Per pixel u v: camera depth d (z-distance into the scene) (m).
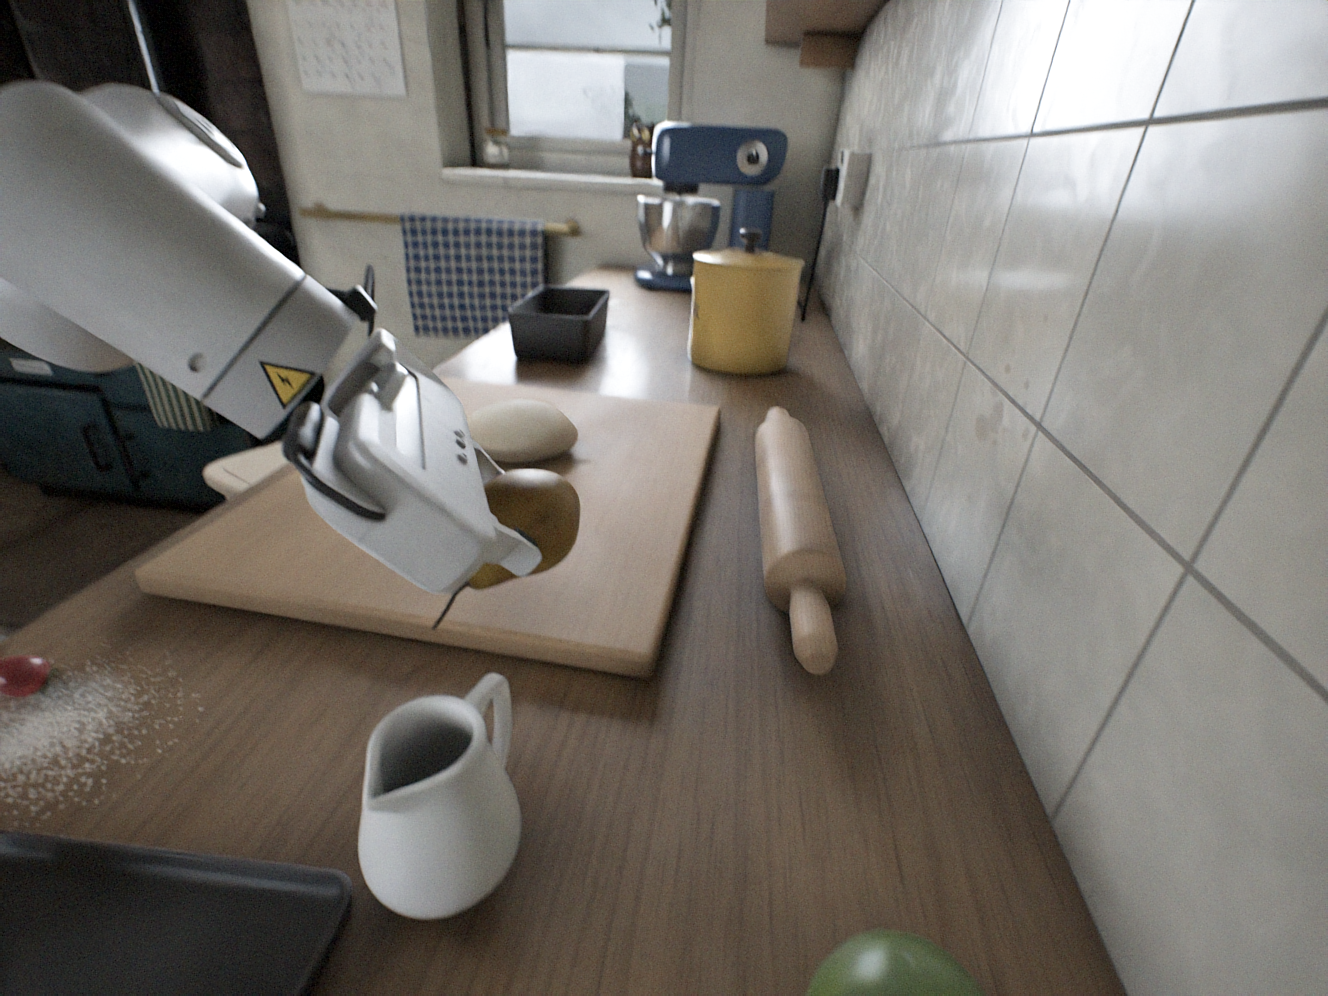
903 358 0.706
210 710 0.357
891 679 0.404
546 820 0.308
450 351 2.078
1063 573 0.332
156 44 2.058
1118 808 0.269
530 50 1.896
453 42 1.815
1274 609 0.206
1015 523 0.393
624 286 1.568
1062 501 0.341
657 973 0.252
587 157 1.975
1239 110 0.247
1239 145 0.245
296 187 1.910
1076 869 0.293
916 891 0.285
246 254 0.268
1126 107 0.324
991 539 0.425
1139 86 0.315
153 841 0.290
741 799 0.323
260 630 0.417
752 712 0.375
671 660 0.411
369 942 0.257
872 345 0.880
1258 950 0.199
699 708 0.376
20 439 2.175
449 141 1.850
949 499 0.513
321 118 1.810
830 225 1.508
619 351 1.047
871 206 1.003
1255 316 0.228
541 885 0.280
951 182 0.602
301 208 1.855
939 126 0.664
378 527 0.258
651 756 0.344
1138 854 0.255
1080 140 0.367
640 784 0.328
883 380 0.791
